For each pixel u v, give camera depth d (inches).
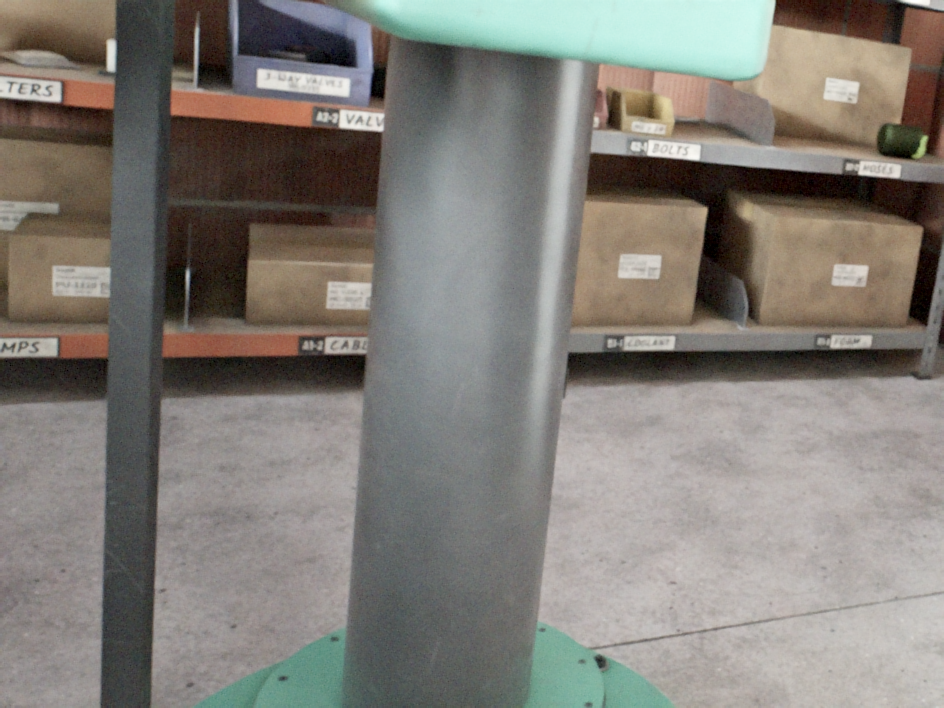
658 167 108.90
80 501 61.17
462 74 34.14
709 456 82.10
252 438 72.15
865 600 65.47
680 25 29.06
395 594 37.79
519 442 38.05
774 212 100.51
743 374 101.63
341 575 58.54
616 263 91.35
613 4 27.86
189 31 85.78
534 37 26.99
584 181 38.31
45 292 71.83
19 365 76.81
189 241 82.06
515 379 37.27
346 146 93.72
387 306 36.22
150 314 29.37
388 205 35.73
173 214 88.42
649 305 94.05
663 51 29.01
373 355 37.02
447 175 34.79
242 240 91.45
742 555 68.22
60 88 67.46
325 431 75.02
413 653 38.21
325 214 94.24
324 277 80.01
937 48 122.39
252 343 76.88
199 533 60.11
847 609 64.11
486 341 36.31
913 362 114.71
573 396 89.07
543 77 35.12
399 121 35.03
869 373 108.48
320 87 75.75
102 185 78.45
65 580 54.00
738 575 65.75
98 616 51.76
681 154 89.77
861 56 107.29
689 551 67.56
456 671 38.83
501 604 39.27
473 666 39.13
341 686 41.55
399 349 36.17
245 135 89.60
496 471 37.70
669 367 99.97
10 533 57.05
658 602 61.33
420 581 37.65
